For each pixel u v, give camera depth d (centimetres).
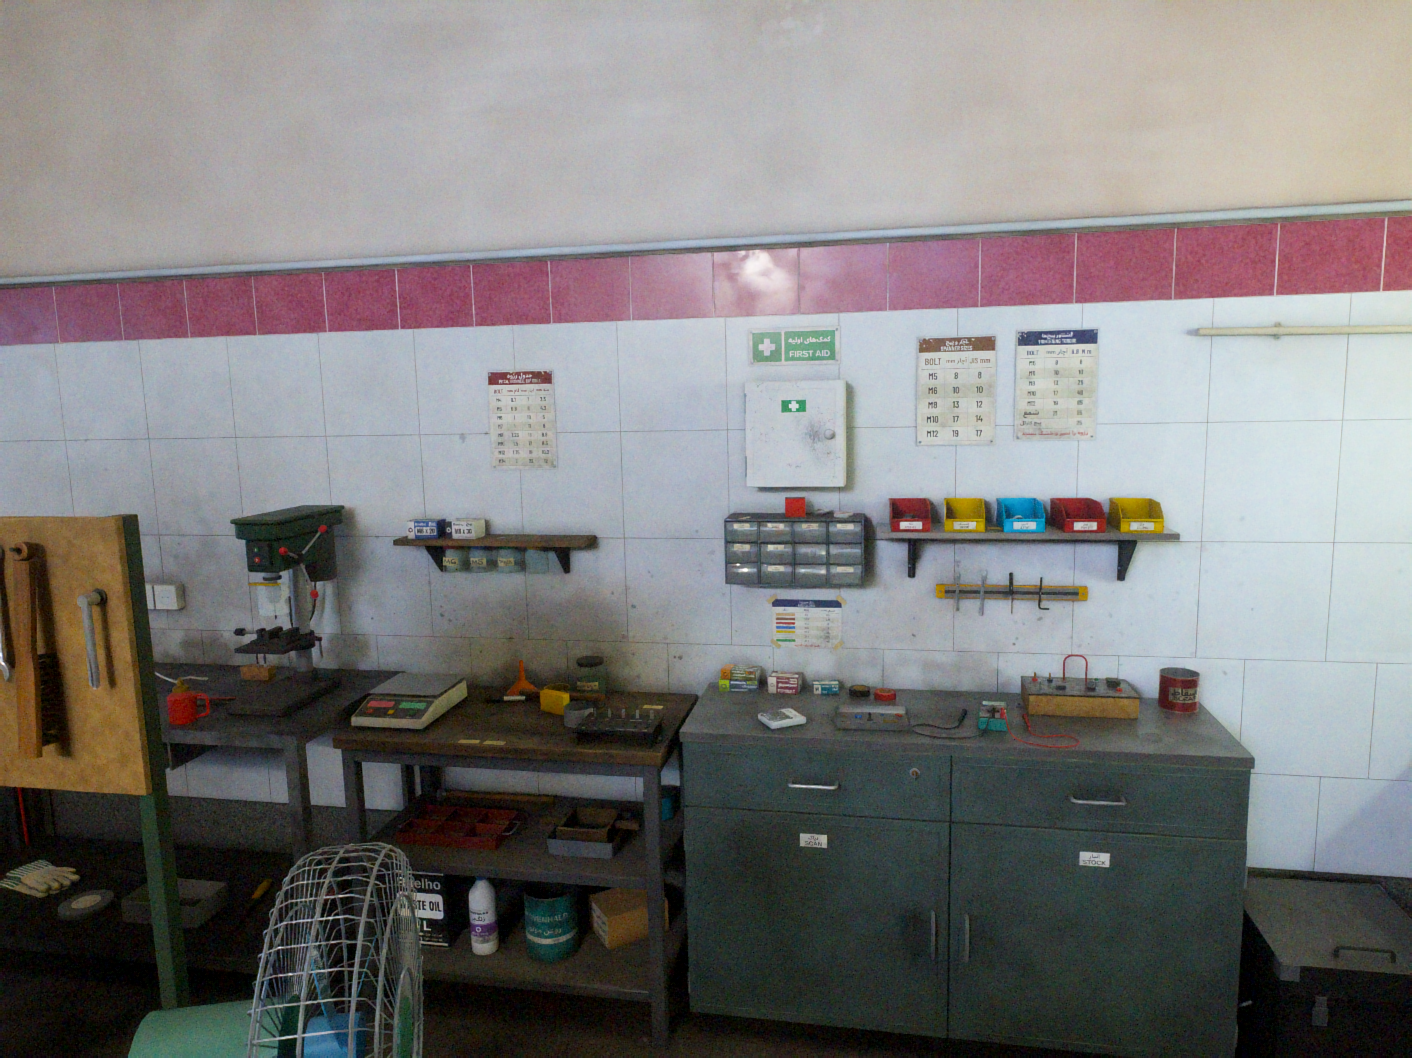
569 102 280.1
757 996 258.3
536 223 287.2
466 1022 274.9
